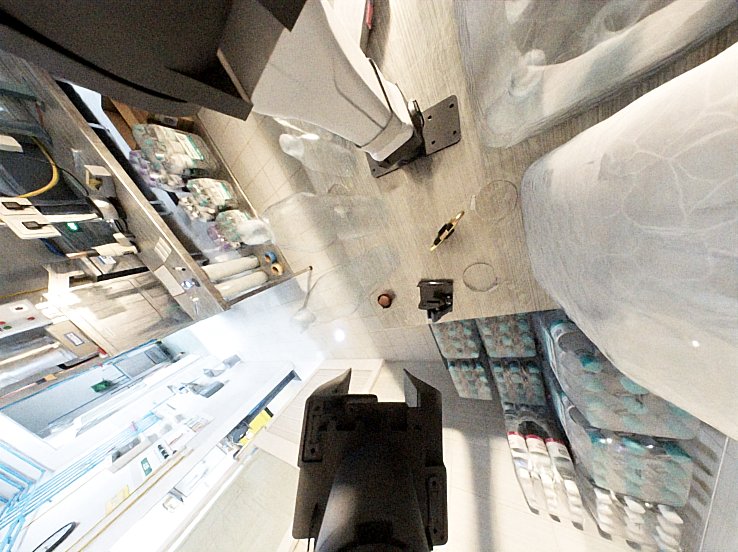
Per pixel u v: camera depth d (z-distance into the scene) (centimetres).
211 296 106.2
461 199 35.9
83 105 204.0
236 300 116.7
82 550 136.8
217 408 251.7
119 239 106.7
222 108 8.5
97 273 175.5
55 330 159.0
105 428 320.7
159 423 282.6
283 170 139.8
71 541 148.3
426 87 30.7
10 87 77.2
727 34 19.6
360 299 169.5
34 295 178.9
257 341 312.7
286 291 211.0
